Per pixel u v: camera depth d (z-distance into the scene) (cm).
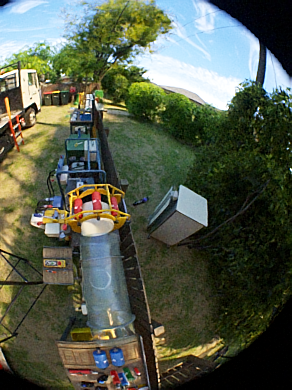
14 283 45.9
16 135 251.2
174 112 395.5
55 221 107.6
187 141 444.7
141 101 485.6
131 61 489.4
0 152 203.7
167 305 106.1
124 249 131.7
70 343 34.6
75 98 673.3
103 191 103.5
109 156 199.6
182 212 111.0
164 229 145.2
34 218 109.8
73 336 55.9
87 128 303.1
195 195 129.7
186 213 110.7
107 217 91.0
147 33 194.8
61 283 82.2
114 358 23.7
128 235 121.7
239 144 124.5
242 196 93.3
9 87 196.0
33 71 253.1
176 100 416.0
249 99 62.4
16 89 206.9
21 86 208.6
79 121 247.3
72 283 85.0
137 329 69.7
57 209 113.5
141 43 292.2
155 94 452.0
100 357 24.0
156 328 47.7
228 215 116.5
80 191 158.7
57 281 83.9
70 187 210.9
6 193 192.2
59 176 152.6
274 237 41.0
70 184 215.3
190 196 127.4
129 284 108.6
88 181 193.0
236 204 96.1
